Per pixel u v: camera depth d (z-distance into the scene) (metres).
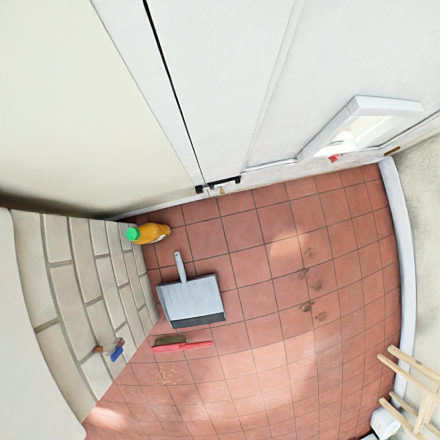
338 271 0.700
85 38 0.073
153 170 0.337
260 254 0.714
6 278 0.155
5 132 0.105
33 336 0.165
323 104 0.244
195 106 0.190
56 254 0.285
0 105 0.078
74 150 0.191
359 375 0.631
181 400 0.637
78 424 0.144
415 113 0.230
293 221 0.726
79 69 0.094
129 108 0.160
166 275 0.708
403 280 0.666
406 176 0.599
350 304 0.682
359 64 0.152
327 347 0.661
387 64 0.143
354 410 0.596
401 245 0.676
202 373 0.657
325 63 0.156
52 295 0.247
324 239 0.716
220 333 0.680
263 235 0.721
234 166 0.435
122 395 0.635
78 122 0.149
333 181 0.743
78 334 0.271
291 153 0.462
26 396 0.099
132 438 0.589
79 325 0.284
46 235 0.269
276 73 0.161
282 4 0.080
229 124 0.245
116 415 0.614
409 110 0.220
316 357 0.657
